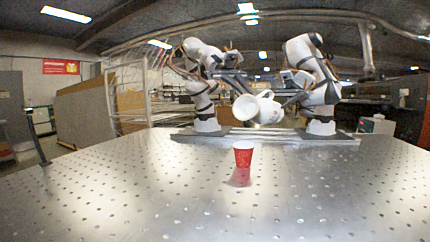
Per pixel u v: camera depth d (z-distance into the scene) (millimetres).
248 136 842
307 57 548
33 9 1376
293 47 580
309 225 229
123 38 4688
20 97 1657
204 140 888
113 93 1659
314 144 740
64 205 244
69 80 3910
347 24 3430
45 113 2859
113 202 302
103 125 1698
